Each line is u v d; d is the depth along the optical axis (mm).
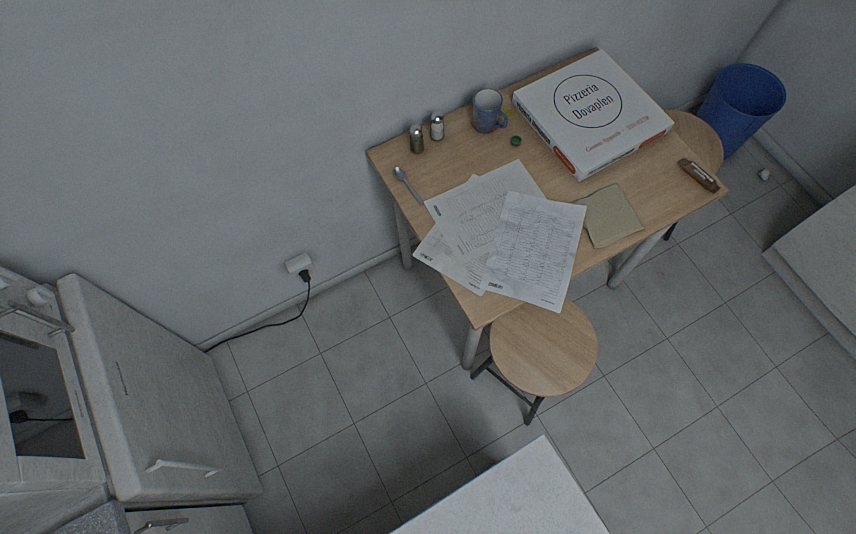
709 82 2265
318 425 1855
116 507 933
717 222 2151
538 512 993
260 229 1513
